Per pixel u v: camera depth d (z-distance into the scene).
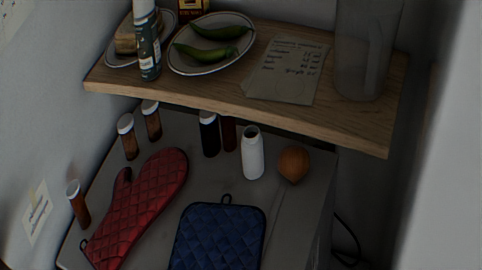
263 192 0.796
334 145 0.951
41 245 0.568
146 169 0.737
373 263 1.225
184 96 0.610
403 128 0.887
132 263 0.665
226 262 0.696
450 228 0.204
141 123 0.832
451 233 0.206
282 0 0.719
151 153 0.794
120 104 0.794
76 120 0.623
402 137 0.904
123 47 0.620
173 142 0.818
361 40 0.752
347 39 0.746
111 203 0.693
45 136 0.518
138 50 0.563
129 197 0.698
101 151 0.758
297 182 0.822
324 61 0.699
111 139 0.792
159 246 0.695
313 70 0.677
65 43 0.501
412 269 0.231
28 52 0.383
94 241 0.635
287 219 0.776
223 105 0.615
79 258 0.638
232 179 0.798
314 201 0.807
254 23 0.735
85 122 0.661
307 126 0.619
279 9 0.734
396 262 0.251
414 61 0.771
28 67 0.398
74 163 0.652
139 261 0.671
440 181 0.185
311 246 0.761
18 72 0.369
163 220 0.722
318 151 0.872
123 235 0.657
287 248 0.747
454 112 0.159
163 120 0.846
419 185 0.190
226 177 0.797
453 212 0.196
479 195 0.186
